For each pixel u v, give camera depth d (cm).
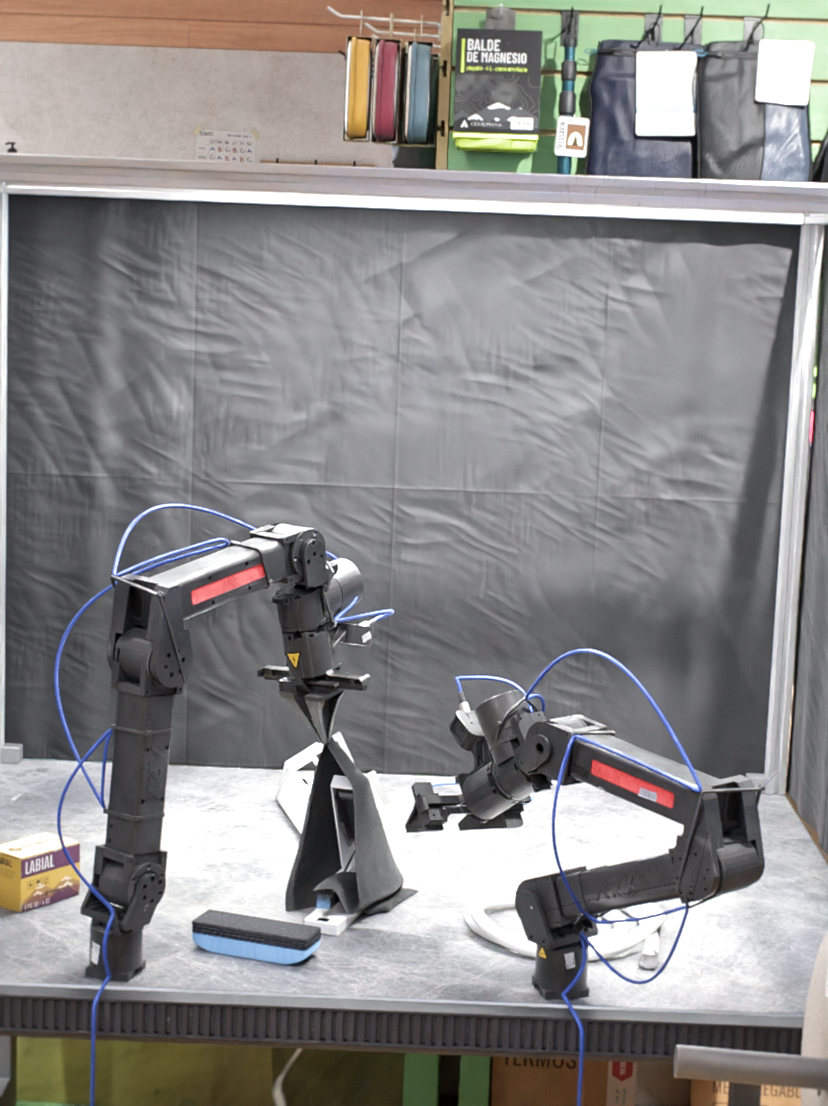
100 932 230.9
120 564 321.7
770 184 215.5
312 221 312.6
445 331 315.1
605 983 236.9
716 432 317.1
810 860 288.0
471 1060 340.2
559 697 323.3
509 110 336.8
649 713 323.4
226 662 322.8
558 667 322.6
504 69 335.4
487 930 247.2
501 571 321.0
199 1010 227.4
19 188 308.5
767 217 307.9
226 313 314.7
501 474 318.4
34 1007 227.8
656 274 313.2
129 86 702.3
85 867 272.2
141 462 318.4
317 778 256.8
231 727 324.4
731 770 325.1
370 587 321.5
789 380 315.6
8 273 314.4
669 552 319.5
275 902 261.0
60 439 318.2
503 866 279.7
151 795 231.6
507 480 318.6
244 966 237.9
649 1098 372.6
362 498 319.1
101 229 312.9
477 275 313.6
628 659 322.7
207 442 318.0
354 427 317.3
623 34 341.7
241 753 325.1
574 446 317.2
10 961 236.5
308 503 319.5
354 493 318.9
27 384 316.6
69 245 313.6
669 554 319.5
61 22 699.9
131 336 315.8
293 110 701.3
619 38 341.9
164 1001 227.1
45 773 317.8
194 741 325.3
